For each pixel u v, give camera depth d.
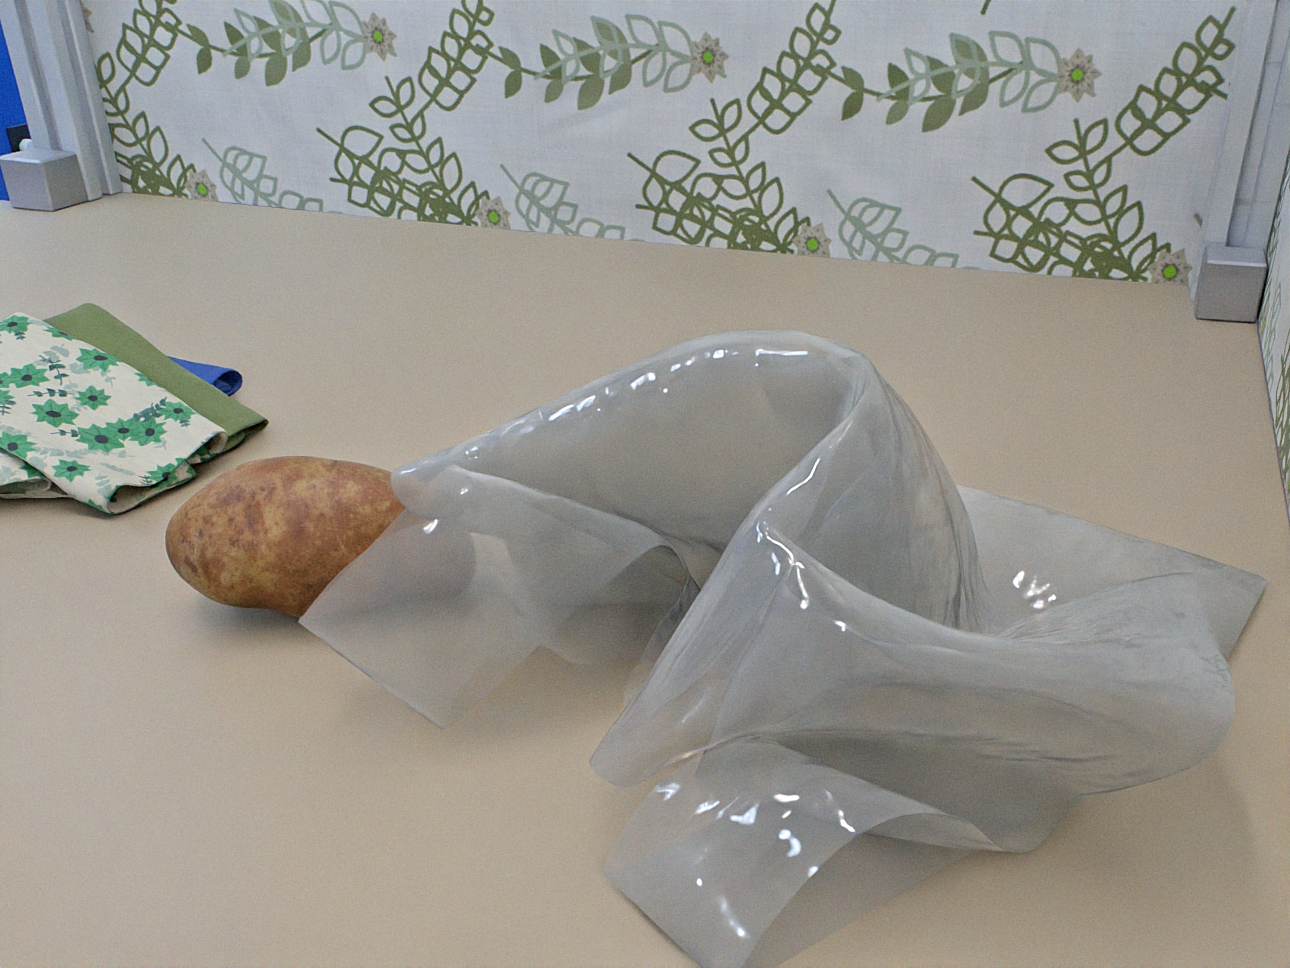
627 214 1.005
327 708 0.462
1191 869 0.395
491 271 0.934
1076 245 0.932
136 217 1.038
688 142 0.968
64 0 1.027
